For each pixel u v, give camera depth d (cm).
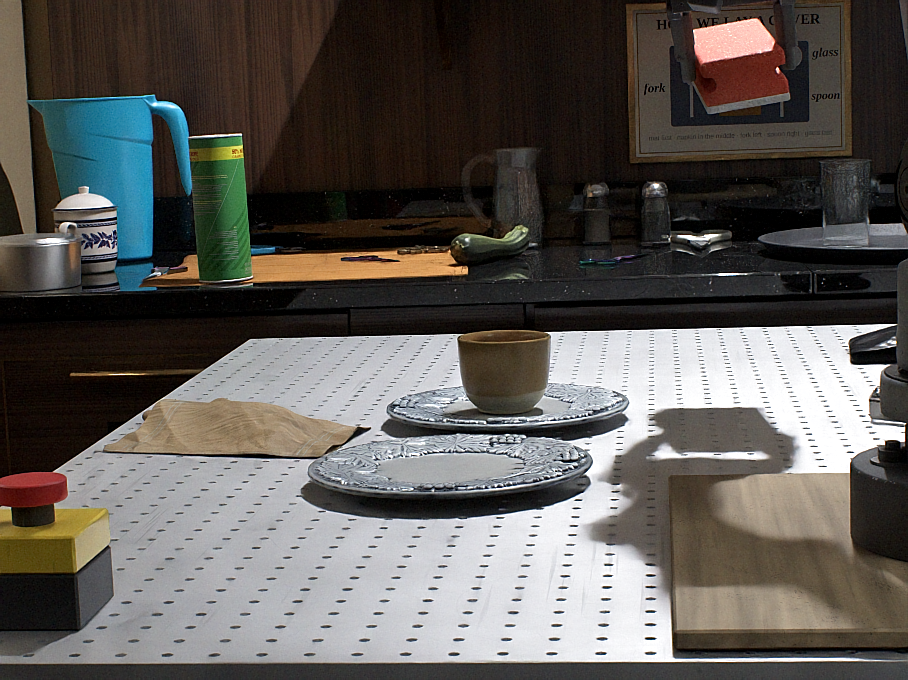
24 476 107.3
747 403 166.2
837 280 219.6
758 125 271.3
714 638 95.7
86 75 278.4
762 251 245.0
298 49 275.6
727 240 262.3
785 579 104.5
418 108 275.5
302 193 277.3
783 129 271.1
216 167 228.2
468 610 105.2
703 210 273.3
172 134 265.2
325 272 238.4
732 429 154.6
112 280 239.5
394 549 119.4
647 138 272.7
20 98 278.3
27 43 282.5
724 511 121.1
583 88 273.4
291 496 135.8
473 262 240.5
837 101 270.0
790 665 94.1
